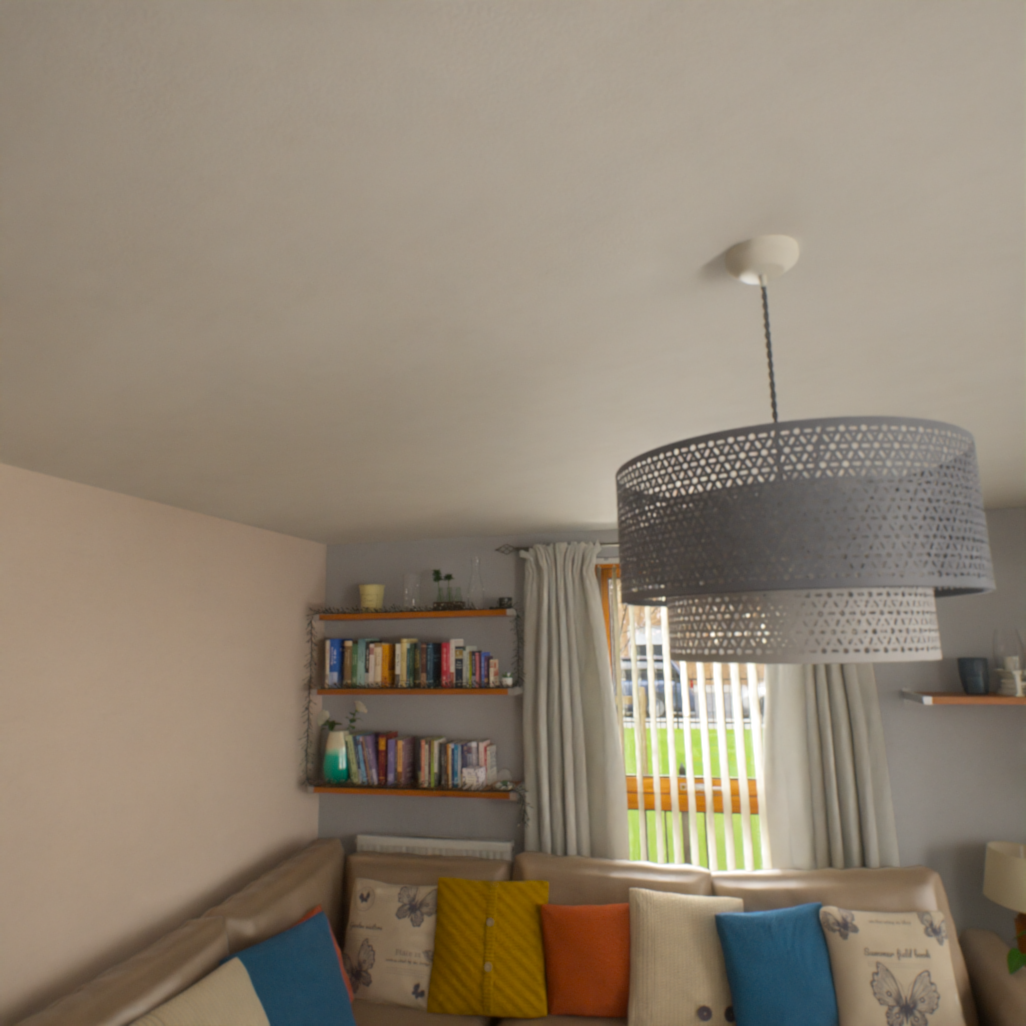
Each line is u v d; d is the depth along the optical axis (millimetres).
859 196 877
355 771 3452
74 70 664
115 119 726
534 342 1289
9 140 754
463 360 1365
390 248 971
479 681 3389
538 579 3480
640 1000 2542
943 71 685
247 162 793
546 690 3371
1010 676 2902
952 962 2527
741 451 757
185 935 2338
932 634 794
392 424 1761
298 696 3543
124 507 2507
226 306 1129
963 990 2510
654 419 1762
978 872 2942
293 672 3511
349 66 664
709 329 1249
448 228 927
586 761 3336
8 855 2014
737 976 2473
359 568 3848
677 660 883
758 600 784
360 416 1693
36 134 745
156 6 599
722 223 928
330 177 821
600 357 1364
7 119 724
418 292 1095
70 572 2270
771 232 951
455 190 849
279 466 2158
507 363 1384
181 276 1035
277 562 3431
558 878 2905
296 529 3366
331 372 1413
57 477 2244
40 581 2163
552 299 1126
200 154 779
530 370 1423
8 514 2074
